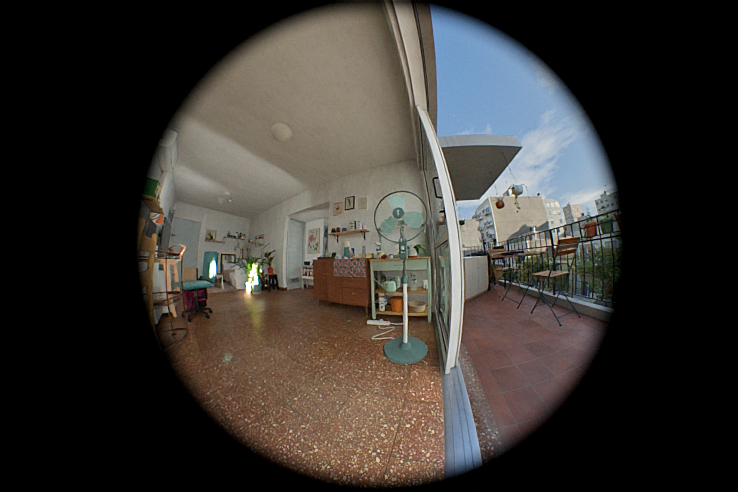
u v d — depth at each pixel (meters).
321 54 0.447
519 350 0.512
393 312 1.555
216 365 0.315
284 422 0.212
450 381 0.494
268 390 0.354
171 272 0.493
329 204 2.703
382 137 1.596
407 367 0.690
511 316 0.993
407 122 1.327
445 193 0.704
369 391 0.498
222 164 1.255
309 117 1.114
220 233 2.874
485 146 1.422
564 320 0.484
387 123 1.352
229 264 2.870
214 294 1.497
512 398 0.229
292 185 2.549
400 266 1.533
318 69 0.583
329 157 1.916
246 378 0.361
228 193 2.071
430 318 1.342
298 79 0.623
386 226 1.006
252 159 1.471
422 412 0.335
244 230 3.825
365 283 1.637
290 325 1.209
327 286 1.824
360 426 0.278
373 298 1.590
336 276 1.789
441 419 0.275
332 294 1.782
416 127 1.122
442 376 0.551
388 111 1.171
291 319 1.367
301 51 0.368
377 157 2.031
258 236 3.467
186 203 1.616
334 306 2.029
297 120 1.107
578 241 0.503
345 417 0.319
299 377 0.529
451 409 0.312
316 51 0.408
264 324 1.089
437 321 1.243
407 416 0.325
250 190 2.303
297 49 0.338
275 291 2.648
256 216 3.844
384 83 0.817
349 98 0.968
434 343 0.933
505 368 0.432
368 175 2.315
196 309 0.666
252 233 3.825
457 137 1.551
